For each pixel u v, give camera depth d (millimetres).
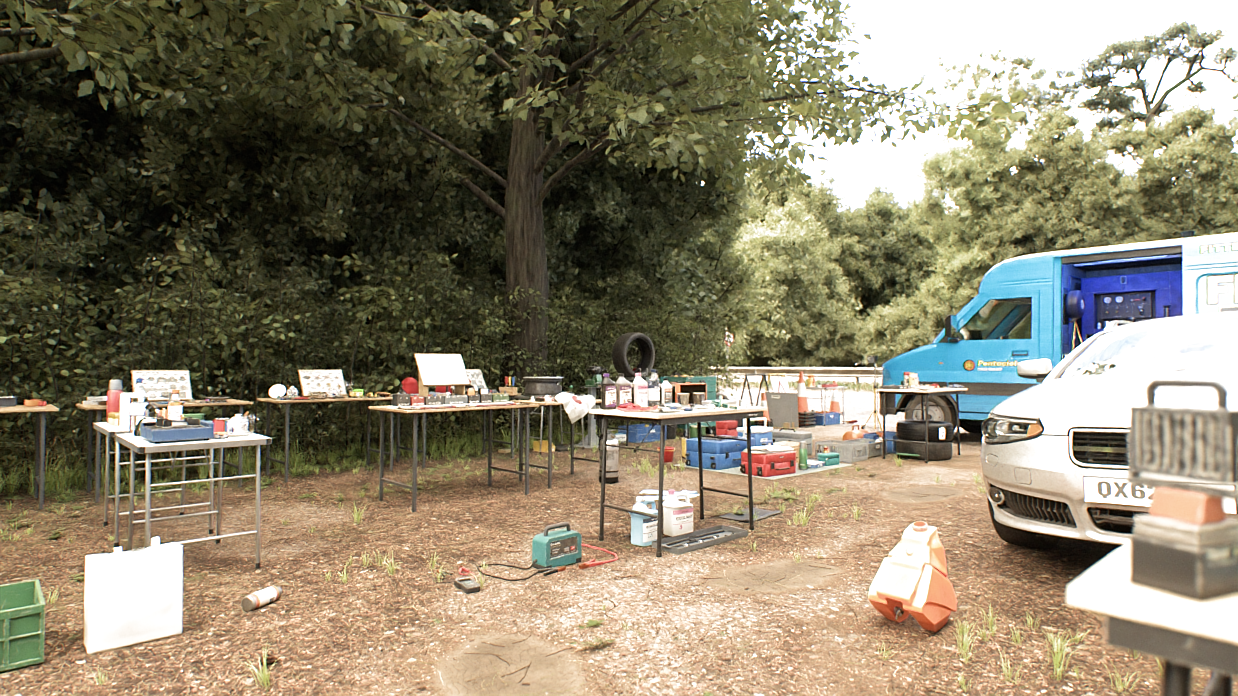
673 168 14024
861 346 37892
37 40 9584
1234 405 3004
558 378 8718
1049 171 32696
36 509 5203
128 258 9253
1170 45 36908
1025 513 3529
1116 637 844
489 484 6259
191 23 8037
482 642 2729
